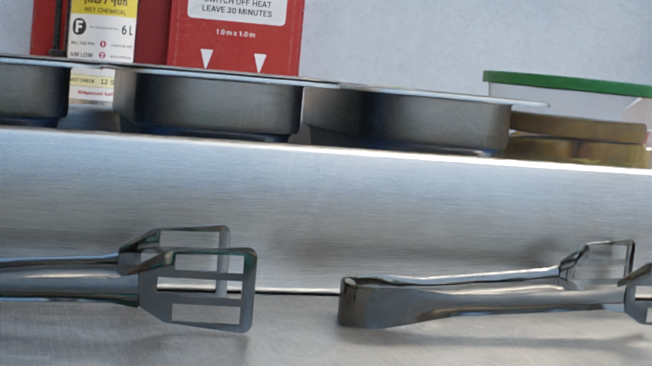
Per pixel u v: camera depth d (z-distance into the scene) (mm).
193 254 447
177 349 371
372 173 486
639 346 435
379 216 490
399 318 432
